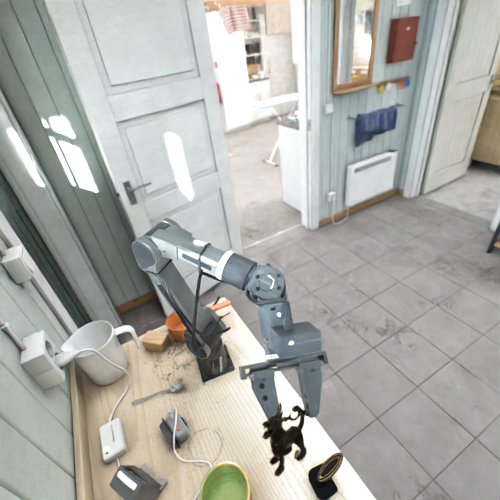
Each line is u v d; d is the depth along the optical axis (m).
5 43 1.375
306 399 0.490
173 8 1.525
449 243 2.578
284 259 2.653
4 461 0.423
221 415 0.719
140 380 0.820
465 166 3.524
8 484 0.412
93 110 1.430
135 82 1.527
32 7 1.365
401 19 2.290
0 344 0.538
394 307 2.075
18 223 1.383
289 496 0.578
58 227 1.663
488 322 1.890
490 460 1.314
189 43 1.650
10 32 1.366
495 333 1.821
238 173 4.465
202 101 1.828
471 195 3.201
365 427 1.480
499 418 1.444
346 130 2.625
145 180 1.741
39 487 0.477
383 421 1.492
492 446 1.355
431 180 3.258
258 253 2.772
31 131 1.566
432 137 3.274
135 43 1.460
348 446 1.420
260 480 0.604
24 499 0.435
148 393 0.786
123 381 0.823
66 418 0.677
